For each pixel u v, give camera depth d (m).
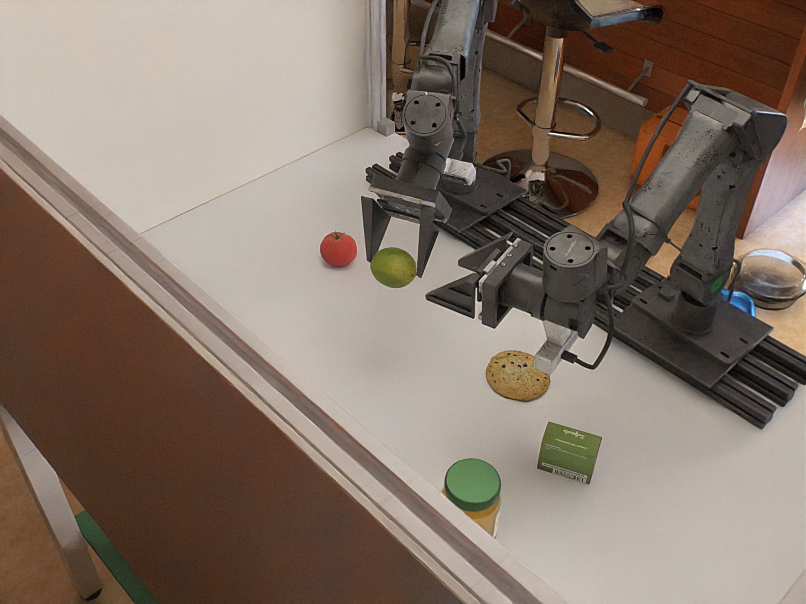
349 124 1.848
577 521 1.153
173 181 1.597
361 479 0.449
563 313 1.047
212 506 0.655
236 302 1.466
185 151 1.582
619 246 1.075
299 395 0.494
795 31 2.768
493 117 3.545
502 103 3.630
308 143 1.791
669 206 1.054
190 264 1.539
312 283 1.504
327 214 1.653
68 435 0.985
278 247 1.577
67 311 0.710
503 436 1.258
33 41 1.286
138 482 0.817
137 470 0.795
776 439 1.259
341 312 1.450
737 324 1.385
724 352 1.324
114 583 1.988
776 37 2.823
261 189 1.712
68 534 1.791
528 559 1.110
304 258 1.555
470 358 1.374
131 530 0.967
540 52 3.441
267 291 1.488
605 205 3.099
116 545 1.101
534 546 1.124
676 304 1.360
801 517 1.161
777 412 1.297
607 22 2.536
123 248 0.598
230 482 0.589
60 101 1.363
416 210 1.165
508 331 1.421
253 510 0.580
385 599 0.472
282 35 1.603
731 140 1.050
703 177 1.063
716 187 1.167
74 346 0.750
